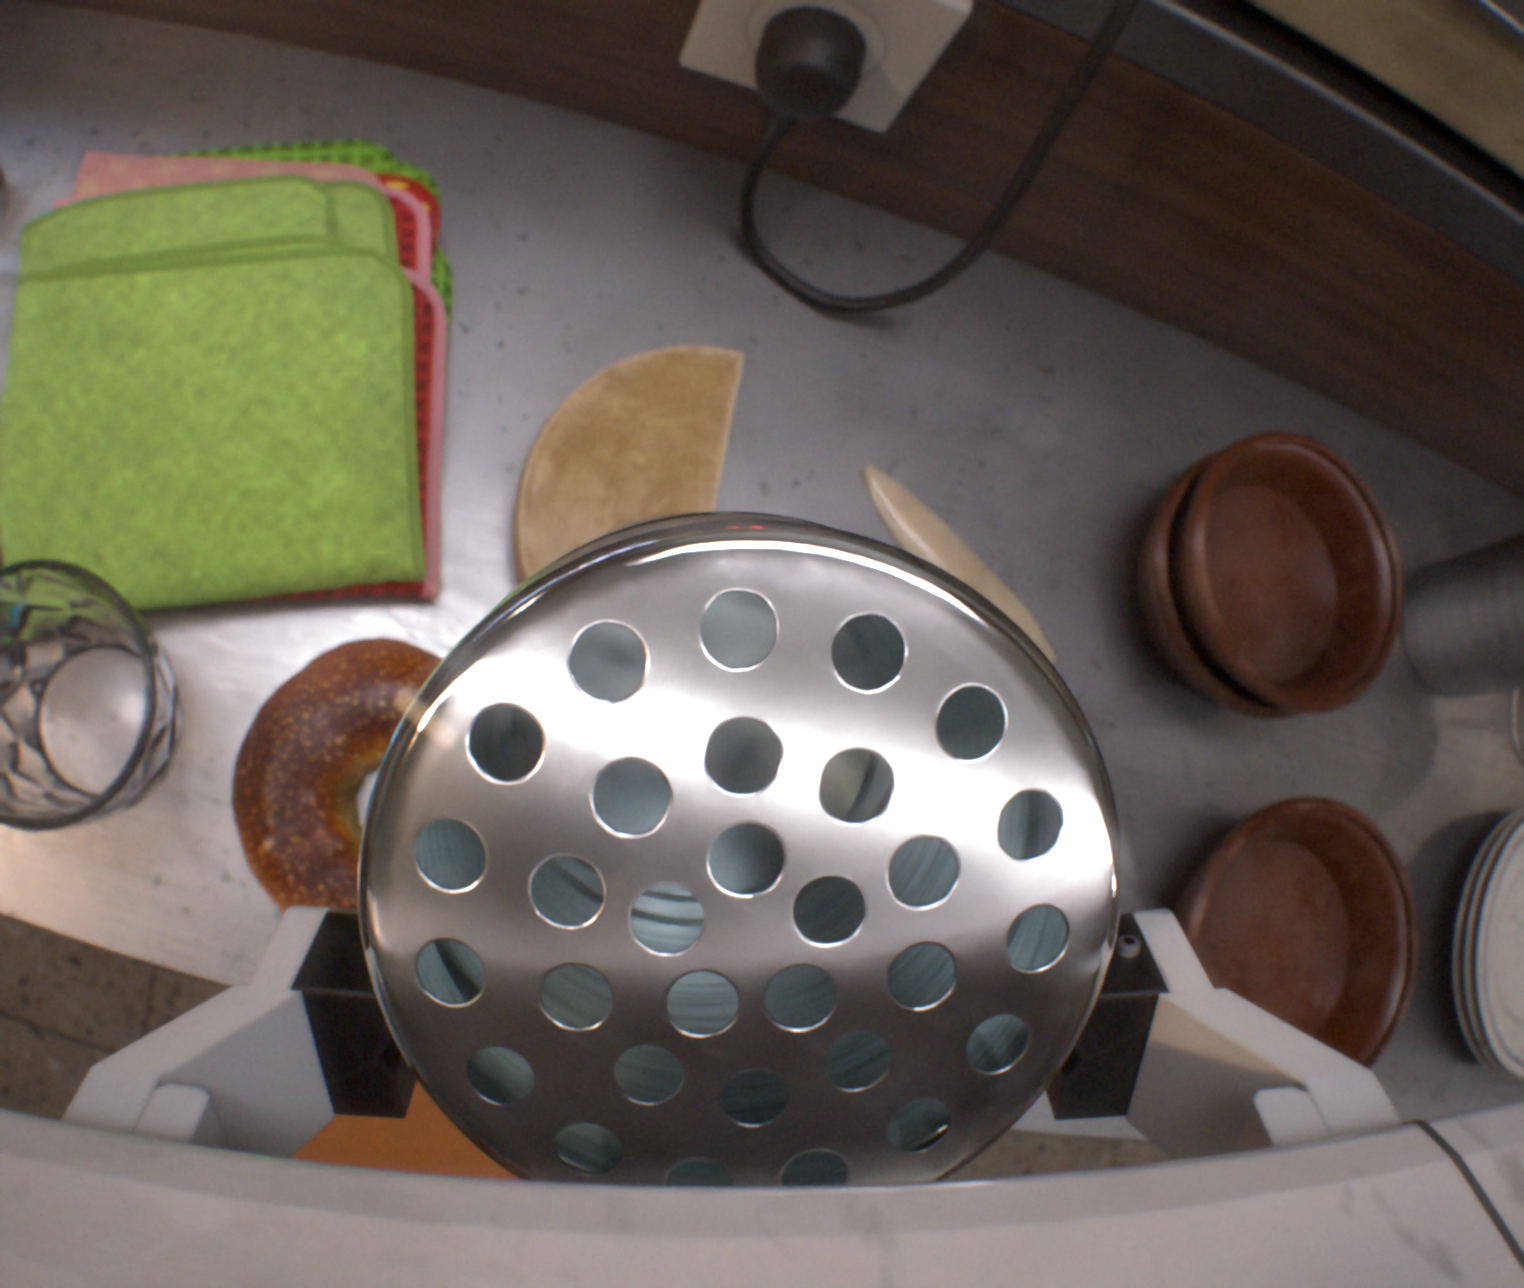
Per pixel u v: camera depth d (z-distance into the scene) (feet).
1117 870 0.347
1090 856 0.343
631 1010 0.326
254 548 1.218
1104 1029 0.375
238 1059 0.334
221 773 1.263
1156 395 1.717
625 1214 0.248
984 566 1.577
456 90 1.477
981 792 0.333
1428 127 1.207
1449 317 1.499
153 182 1.302
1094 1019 0.373
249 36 1.401
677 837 0.321
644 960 0.324
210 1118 0.298
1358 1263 0.223
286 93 1.406
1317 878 1.646
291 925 0.390
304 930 0.388
